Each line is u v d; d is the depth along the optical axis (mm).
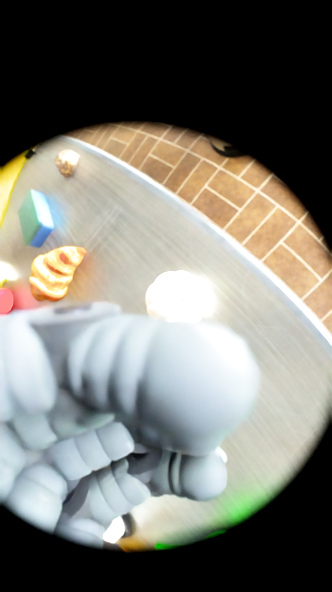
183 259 195
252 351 166
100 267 268
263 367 162
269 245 836
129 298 243
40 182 347
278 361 154
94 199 261
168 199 196
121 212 235
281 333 151
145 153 1153
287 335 148
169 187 1095
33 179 364
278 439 157
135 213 223
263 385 163
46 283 283
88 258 281
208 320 187
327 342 129
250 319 165
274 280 150
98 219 260
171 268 204
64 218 307
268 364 159
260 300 158
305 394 142
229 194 904
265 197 804
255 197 833
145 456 51
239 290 167
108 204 246
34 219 308
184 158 1007
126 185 225
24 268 413
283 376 152
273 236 819
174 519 240
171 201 194
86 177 266
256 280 158
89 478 52
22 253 414
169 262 205
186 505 225
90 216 269
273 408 159
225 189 911
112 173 236
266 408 163
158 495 51
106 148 1344
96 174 253
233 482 186
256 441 170
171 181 1081
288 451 152
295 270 785
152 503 261
